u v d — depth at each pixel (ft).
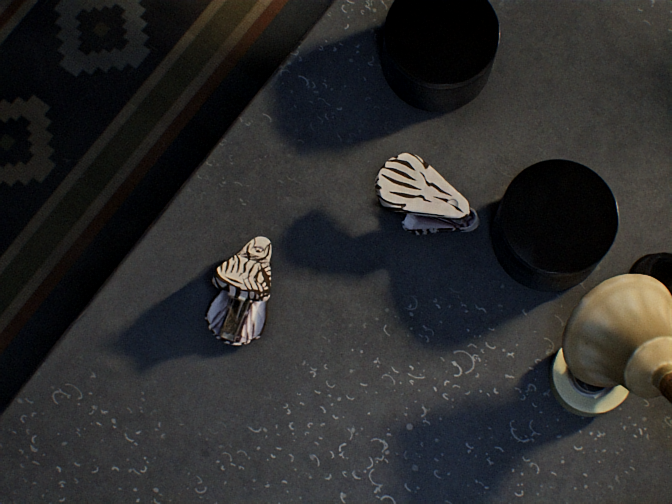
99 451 3.464
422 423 3.486
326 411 3.491
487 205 3.615
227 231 3.595
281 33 6.432
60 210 6.235
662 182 3.632
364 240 3.592
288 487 3.448
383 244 3.590
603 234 3.399
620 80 3.695
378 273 3.572
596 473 3.459
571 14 3.737
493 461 3.465
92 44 6.416
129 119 6.334
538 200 3.417
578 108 3.677
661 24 3.733
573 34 3.724
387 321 3.544
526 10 3.739
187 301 3.553
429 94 3.552
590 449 3.473
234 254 3.581
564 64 3.705
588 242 3.394
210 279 3.566
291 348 3.527
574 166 3.438
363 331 3.538
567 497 3.445
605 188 3.426
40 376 3.506
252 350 3.525
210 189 3.620
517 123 3.666
